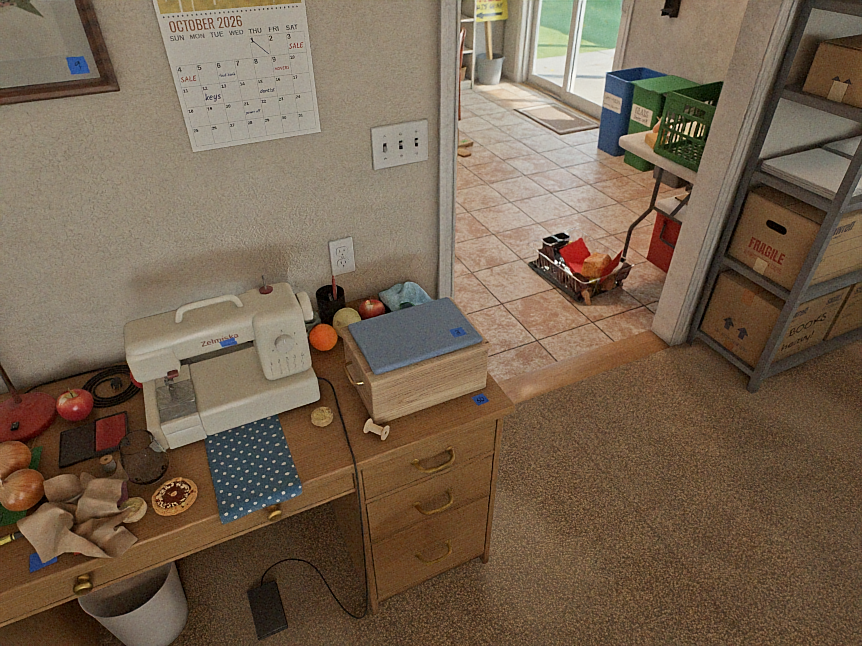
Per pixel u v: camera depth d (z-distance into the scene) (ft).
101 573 3.763
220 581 5.981
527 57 19.746
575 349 8.883
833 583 5.940
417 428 4.400
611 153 14.940
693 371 8.480
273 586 5.747
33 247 4.257
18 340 4.590
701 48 13.232
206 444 4.275
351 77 4.563
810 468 7.089
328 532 6.423
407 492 4.755
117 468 3.923
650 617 5.675
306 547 6.280
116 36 3.764
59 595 3.712
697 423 7.677
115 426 4.366
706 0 12.799
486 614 5.704
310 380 4.438
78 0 3.519
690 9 13.224
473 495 5.235
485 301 9.892
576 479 6.973
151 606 4.980
